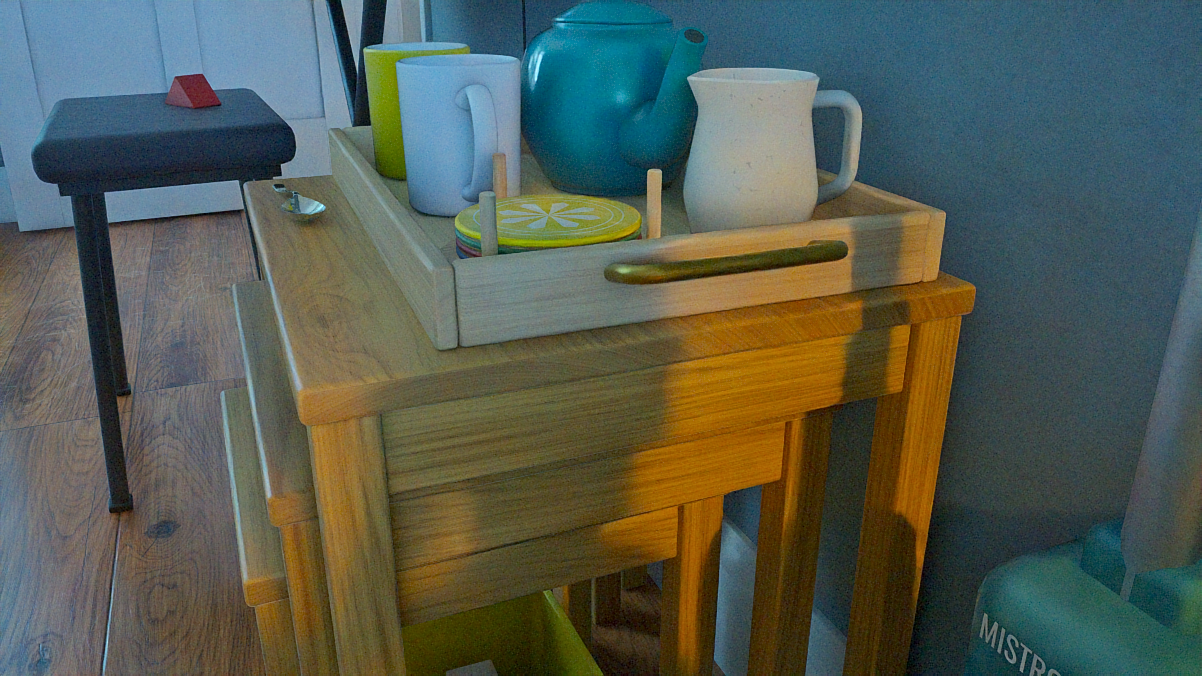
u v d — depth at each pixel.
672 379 0.464
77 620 0.959
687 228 0.580
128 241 2.282
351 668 0.441
